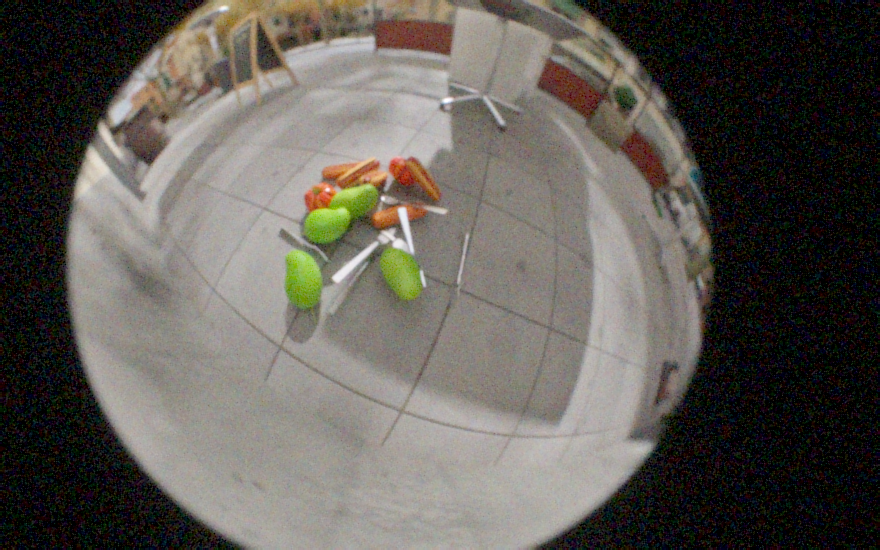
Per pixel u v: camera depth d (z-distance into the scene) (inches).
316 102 32.76
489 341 14.61
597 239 19.02
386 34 54.35
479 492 5.67
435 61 60.56
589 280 16.50
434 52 59.29
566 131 35.58
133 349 3.15
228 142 28.94
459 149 24.22
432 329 15.14
